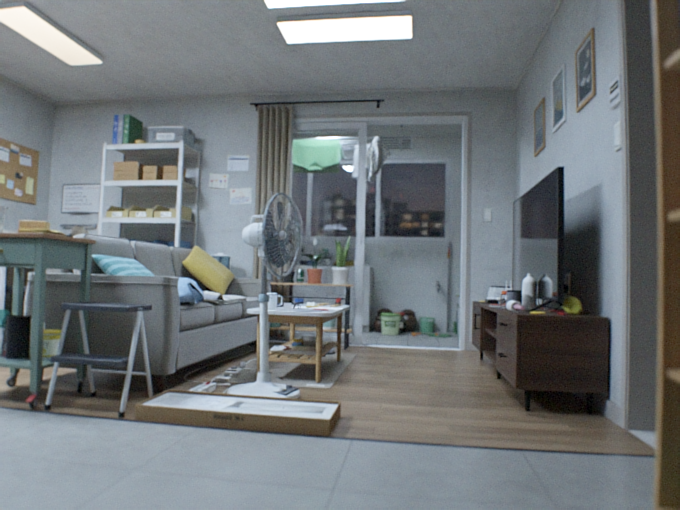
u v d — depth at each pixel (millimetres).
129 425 1928
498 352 2755
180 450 1673
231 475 1475
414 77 4368
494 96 4519
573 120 2835
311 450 1722
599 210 2416
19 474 1398
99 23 3509
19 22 3383
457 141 6199
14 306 2492
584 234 2630
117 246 2980
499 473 1541
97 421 1960
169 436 1816
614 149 2209
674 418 1119
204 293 3142
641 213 2054
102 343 2486
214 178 4875
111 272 2688
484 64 4050
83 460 1537
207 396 2237
